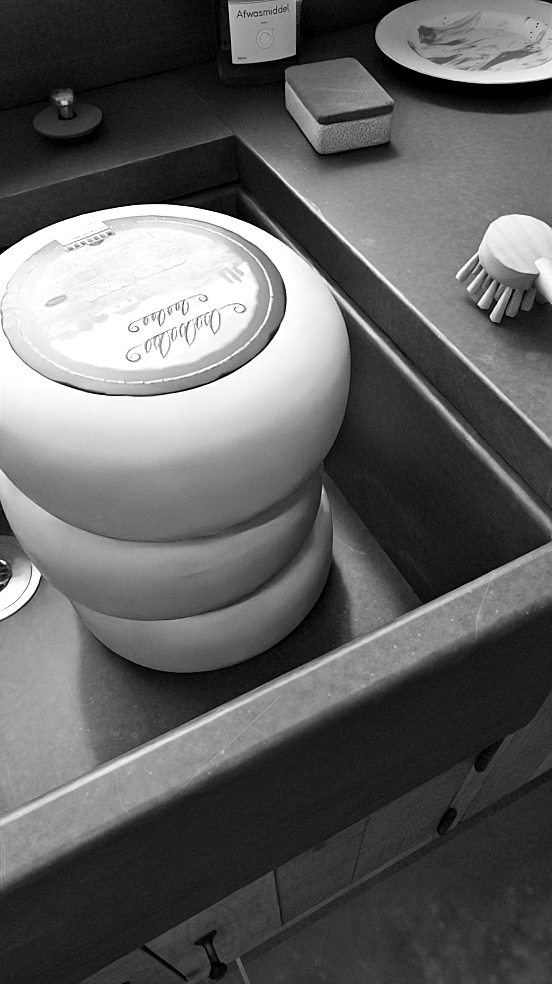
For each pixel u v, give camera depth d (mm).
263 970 1019
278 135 615
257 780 358
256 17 624
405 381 497
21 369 383
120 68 674
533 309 466
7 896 311
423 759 498
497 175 566
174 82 682
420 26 713
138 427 363
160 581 442
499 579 393
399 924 1049
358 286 523
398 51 670
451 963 1019
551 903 1061
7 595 631
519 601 385
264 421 376
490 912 1056
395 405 524
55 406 370
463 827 1126
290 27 639
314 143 592
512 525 445
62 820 323
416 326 473
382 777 479
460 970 1014
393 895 1072
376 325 525
